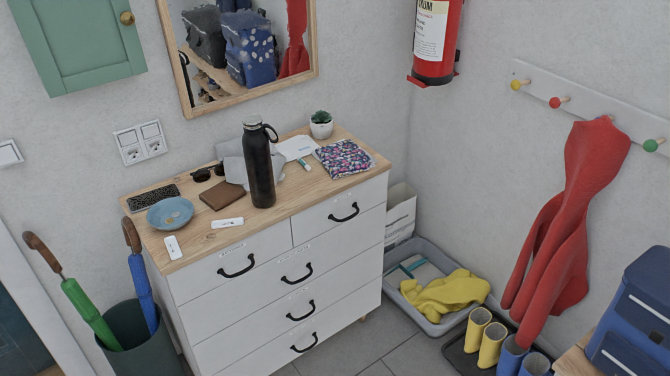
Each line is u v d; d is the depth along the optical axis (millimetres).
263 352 1718
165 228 1328
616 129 1308
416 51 1700
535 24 1475
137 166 1484
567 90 1452
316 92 1753
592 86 1403
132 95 1365
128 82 1340
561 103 1485
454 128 1937
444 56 1666
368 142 2060
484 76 1712
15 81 1179
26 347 1864
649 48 1241
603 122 1309
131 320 1736
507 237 1929
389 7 1753
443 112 1954
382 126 2061
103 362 1807
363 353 2020
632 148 1377
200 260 1317
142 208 1426
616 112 1356
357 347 2043
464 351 1994
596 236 1588
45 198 1367
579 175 1414
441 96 1928
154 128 1436
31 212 1364
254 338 1644
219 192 1461
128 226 1344
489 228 1995
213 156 1630
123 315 1703
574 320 1807
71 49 1154
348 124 1934
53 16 1099
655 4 1192
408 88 2036
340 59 1741
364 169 1553
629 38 1271
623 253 1530
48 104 1249
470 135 1879
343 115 1892
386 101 1997
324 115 1683
